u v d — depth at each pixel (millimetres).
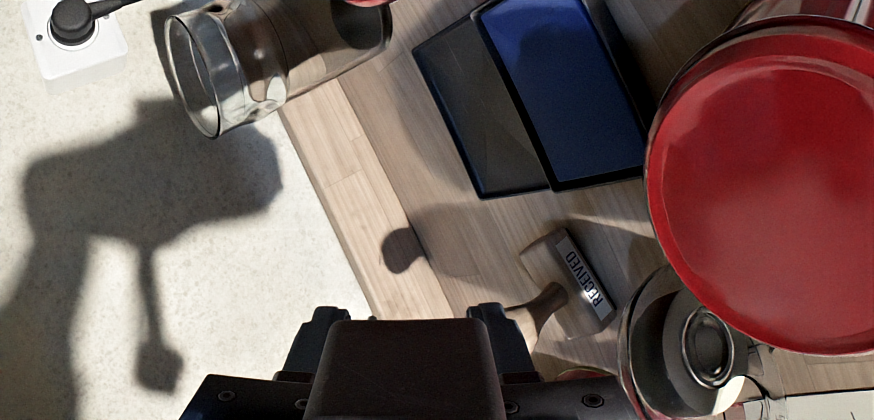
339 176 411
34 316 360
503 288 301
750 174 100
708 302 113
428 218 372
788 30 89
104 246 390
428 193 366
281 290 381
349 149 422
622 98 188
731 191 107
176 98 452
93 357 349
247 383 108
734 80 104
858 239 68
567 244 234
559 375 253
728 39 111
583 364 236
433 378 70
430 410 62
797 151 86
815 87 80
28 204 400
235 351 357
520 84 247
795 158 87
